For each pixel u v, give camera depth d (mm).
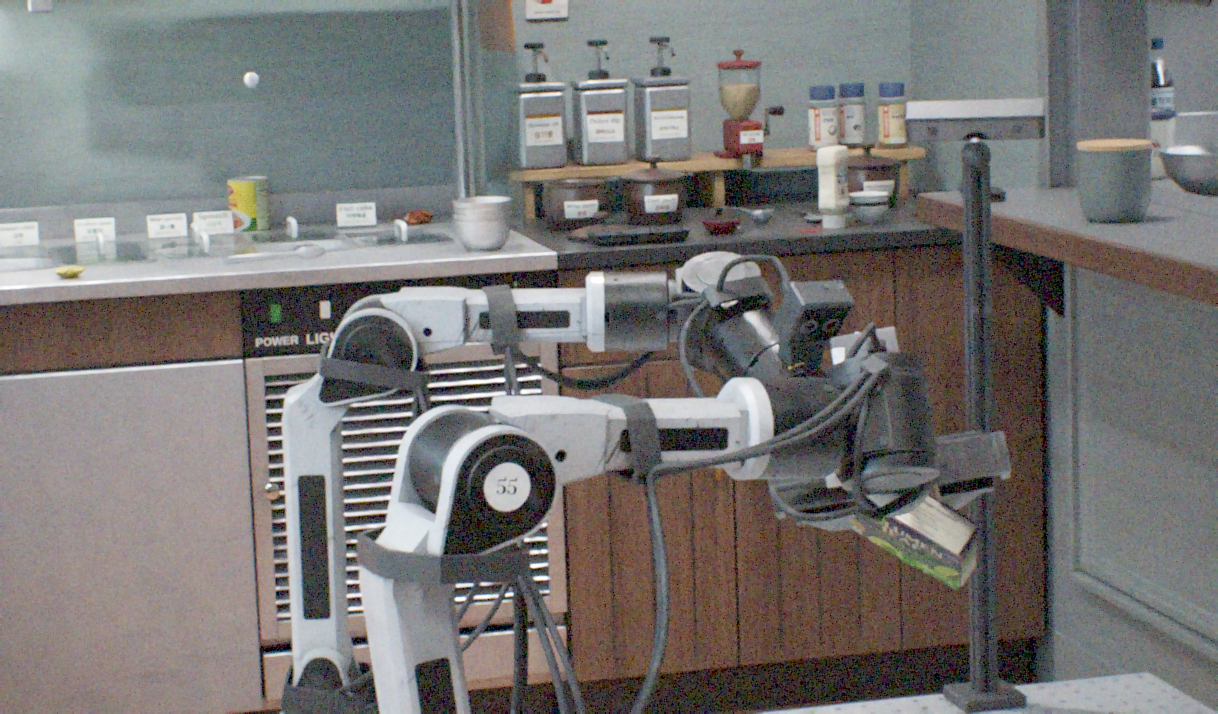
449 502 1502
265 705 4950
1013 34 5244
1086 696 2627
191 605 4851
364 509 4917
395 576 1513
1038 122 2514
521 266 4897
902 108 5610
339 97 5534
